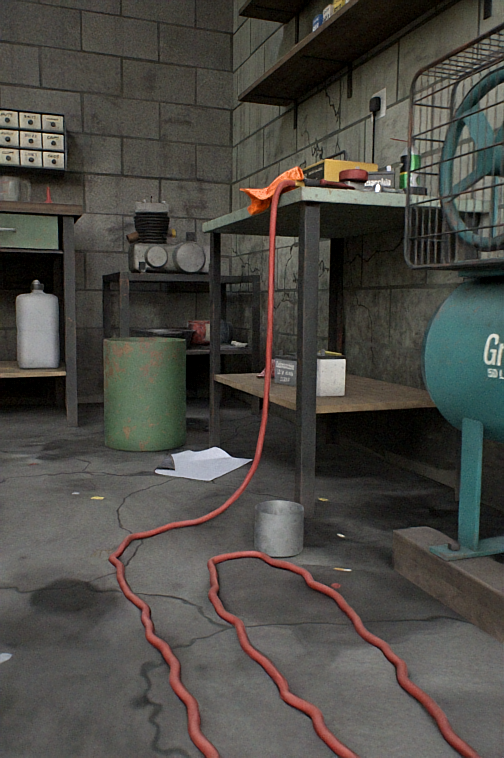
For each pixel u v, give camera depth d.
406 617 1.066
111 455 2.160
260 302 3.071
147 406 2.191
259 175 3.036
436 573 1.126
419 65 1.874
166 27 3.194
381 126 2.066
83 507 1.615
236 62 3.282
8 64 2.975
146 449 2.205
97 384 3.255
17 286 3.084
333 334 2.325
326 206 1.531
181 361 2.261
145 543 1.380
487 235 1.632
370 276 2.153
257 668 0.913
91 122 3.121
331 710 0.821
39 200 3.078
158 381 2.195
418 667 0.920
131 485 1.812
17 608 1.084
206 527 1.481
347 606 1.071
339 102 2.318
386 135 2.041
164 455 2.167
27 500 1.667
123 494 1.727
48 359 2.692
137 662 0.926
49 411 2.999
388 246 2.048
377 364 2.128
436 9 1.798
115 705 0.827
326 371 1.687
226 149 3.356
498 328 1.015
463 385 1.086
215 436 2.213
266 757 0.735
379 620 1.055
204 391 3.447
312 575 1.226
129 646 0.968
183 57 3.236
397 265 2.005
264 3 2.510
